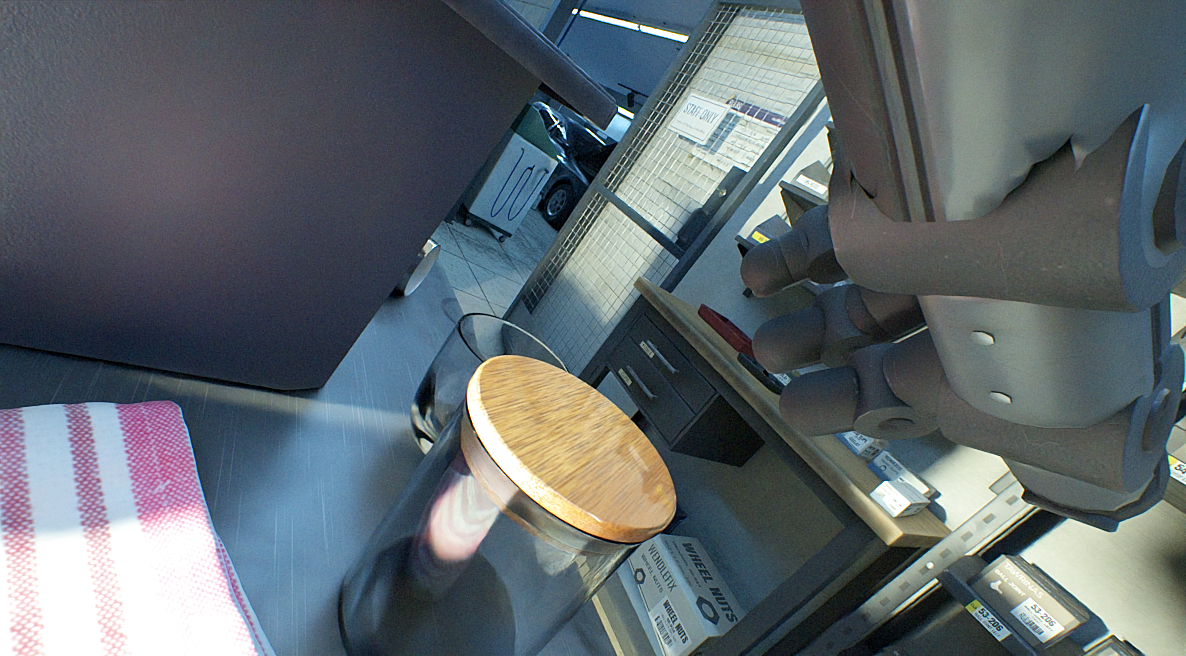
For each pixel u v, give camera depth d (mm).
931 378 92
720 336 1652
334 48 198
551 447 179
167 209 211
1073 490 68
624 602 1458
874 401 101
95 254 211
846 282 1387
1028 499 78
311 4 186
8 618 146
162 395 250
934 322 57
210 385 272
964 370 58
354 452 294
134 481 192
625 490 185
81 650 150
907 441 1415
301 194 228
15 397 208
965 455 1312
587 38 7605
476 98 231
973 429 66
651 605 1421
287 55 193
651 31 4804
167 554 180
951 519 1296
